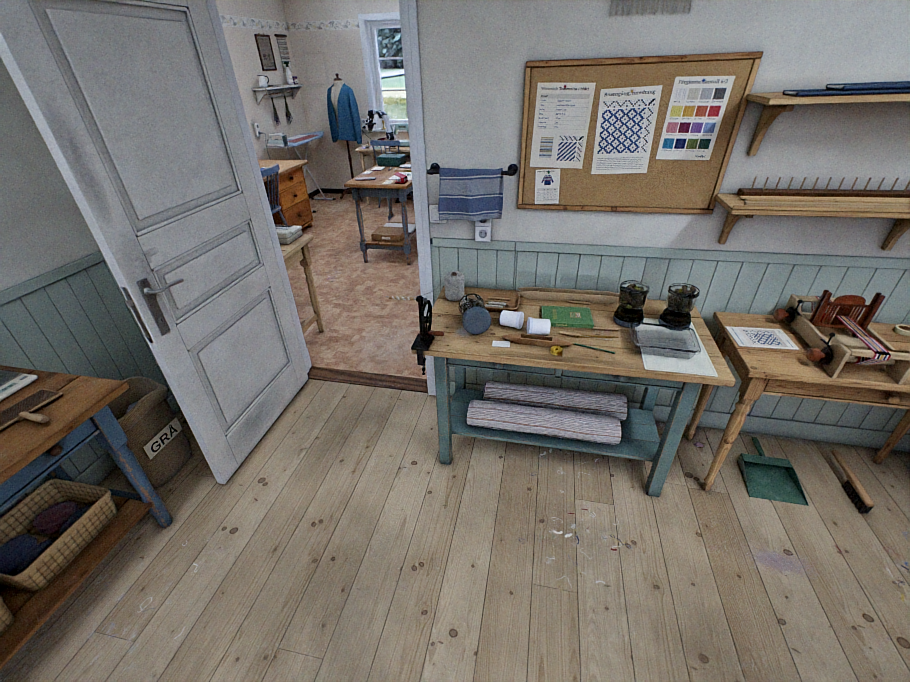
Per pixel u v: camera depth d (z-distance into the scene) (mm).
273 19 5351
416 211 2006
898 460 2112
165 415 2060
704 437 2263
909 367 1446
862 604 1579
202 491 2066
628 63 1539
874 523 1840
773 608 1572
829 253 1751
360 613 1590
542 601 1607
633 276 1968
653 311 1904
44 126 1232
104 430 1571
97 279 2030
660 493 1952
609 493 1990
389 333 3213
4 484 1302
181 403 1802
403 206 3950
